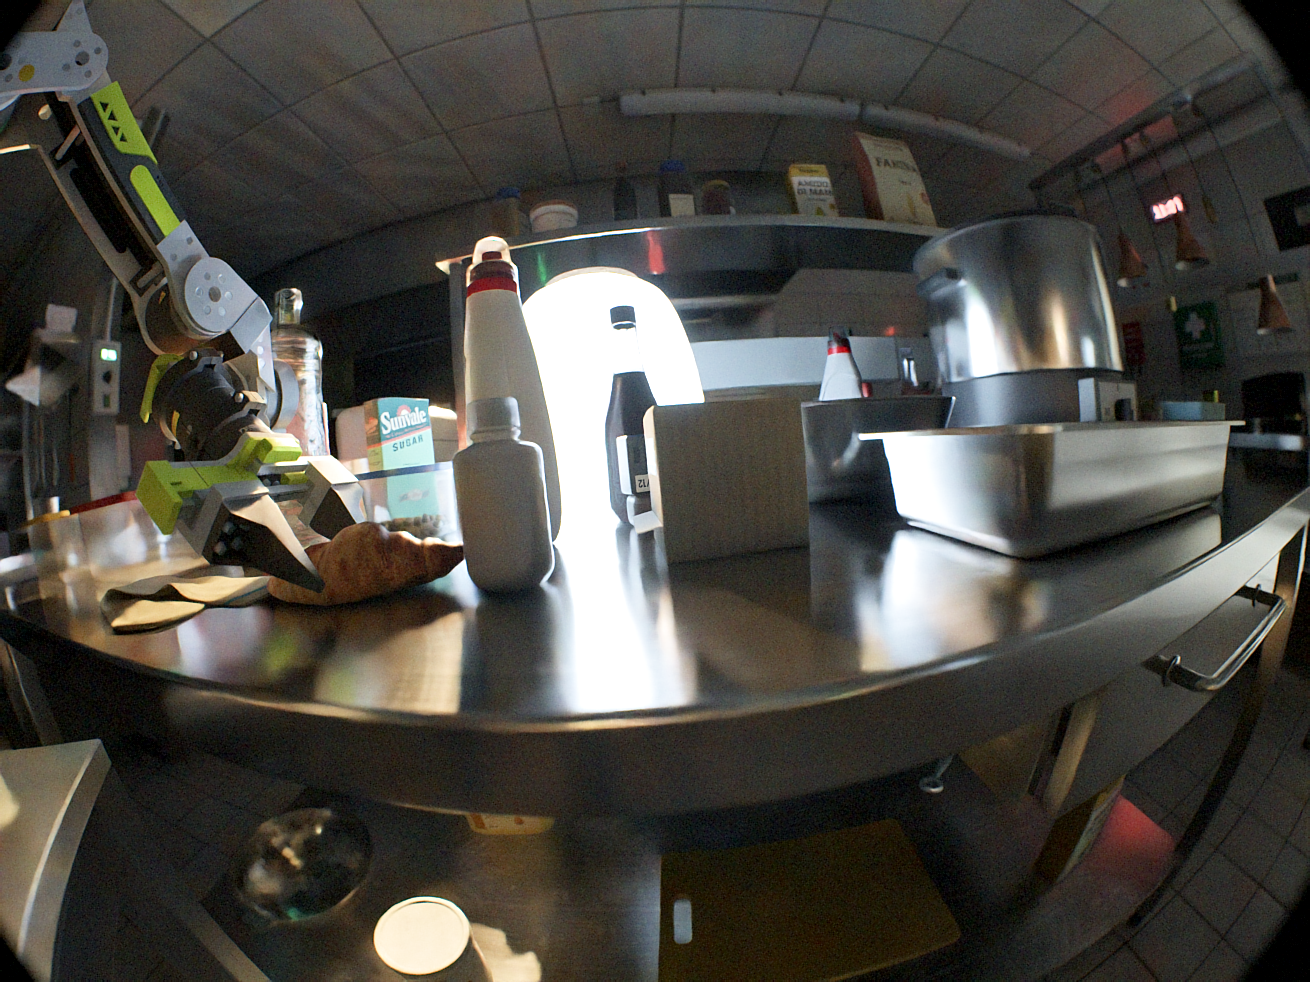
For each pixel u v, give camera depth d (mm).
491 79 1419
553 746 108
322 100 1199
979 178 2117
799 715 107
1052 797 155
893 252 960
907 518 265
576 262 987
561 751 108
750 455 252
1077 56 737
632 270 1075
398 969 296
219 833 700
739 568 231
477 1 950
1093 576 128
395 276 2222
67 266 707
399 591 239
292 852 536
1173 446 141
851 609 156
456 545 251
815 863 571
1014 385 483
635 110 1698
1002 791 187
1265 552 100
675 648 144
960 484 200
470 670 137
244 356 246
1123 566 127
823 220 844
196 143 1021
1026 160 1743
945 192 2406
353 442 1001
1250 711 175
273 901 410
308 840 575
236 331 222
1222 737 426
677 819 755
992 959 274
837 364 747
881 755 108
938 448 213
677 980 388
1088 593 116
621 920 518
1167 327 1458
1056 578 138
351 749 110
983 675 106
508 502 211
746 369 889
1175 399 1512
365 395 3341
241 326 226
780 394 3309
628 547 313
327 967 333
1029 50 869
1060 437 142
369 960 375
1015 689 106
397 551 227
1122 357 391
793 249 978
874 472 369
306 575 197
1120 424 128
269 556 187
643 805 110
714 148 2170
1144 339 1686
